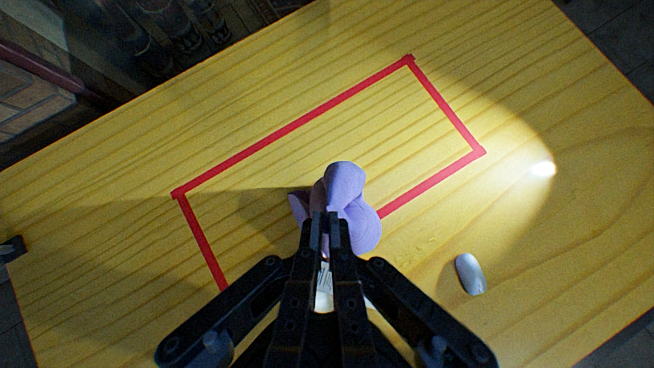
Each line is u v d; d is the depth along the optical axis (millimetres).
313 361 76
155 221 632
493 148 639
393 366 75
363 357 70
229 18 1554
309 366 75
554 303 565
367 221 226
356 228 186
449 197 619
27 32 717
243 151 660
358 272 113
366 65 697
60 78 690
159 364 75
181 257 612
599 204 603
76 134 686
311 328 86
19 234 637
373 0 738
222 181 646
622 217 596
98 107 824
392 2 734
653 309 558
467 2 726
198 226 625
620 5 1659
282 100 685
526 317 561
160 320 586
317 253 125
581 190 611
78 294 604
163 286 601
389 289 99
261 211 628
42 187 660
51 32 824
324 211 156
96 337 584
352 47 710
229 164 654
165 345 79
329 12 735
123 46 1082
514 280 577
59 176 664
